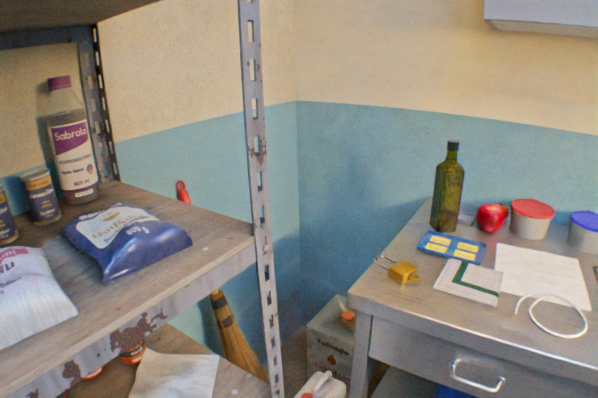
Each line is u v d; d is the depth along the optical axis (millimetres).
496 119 964
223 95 1039
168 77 865
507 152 977
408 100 1102
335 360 1283
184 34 869
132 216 495
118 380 698
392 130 1170
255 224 506
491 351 568
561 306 612
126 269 420
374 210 1318
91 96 696
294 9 1205
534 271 726
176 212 600
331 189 1395
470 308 638
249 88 438
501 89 926
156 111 860
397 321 666
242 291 1314
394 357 723
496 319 602
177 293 411
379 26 1063
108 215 498
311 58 1242
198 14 888
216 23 947
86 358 317
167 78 863
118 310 359
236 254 490
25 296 307
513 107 924
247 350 1125
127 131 804
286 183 1410
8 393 250
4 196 490
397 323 668
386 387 1128
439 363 661
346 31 1131
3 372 263
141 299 379
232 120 1094
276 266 1472
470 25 909
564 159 884
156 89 844
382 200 1284
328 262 1534
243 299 1329
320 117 1310
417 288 709
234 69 1050
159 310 392
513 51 868
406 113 1121
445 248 840
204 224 555
